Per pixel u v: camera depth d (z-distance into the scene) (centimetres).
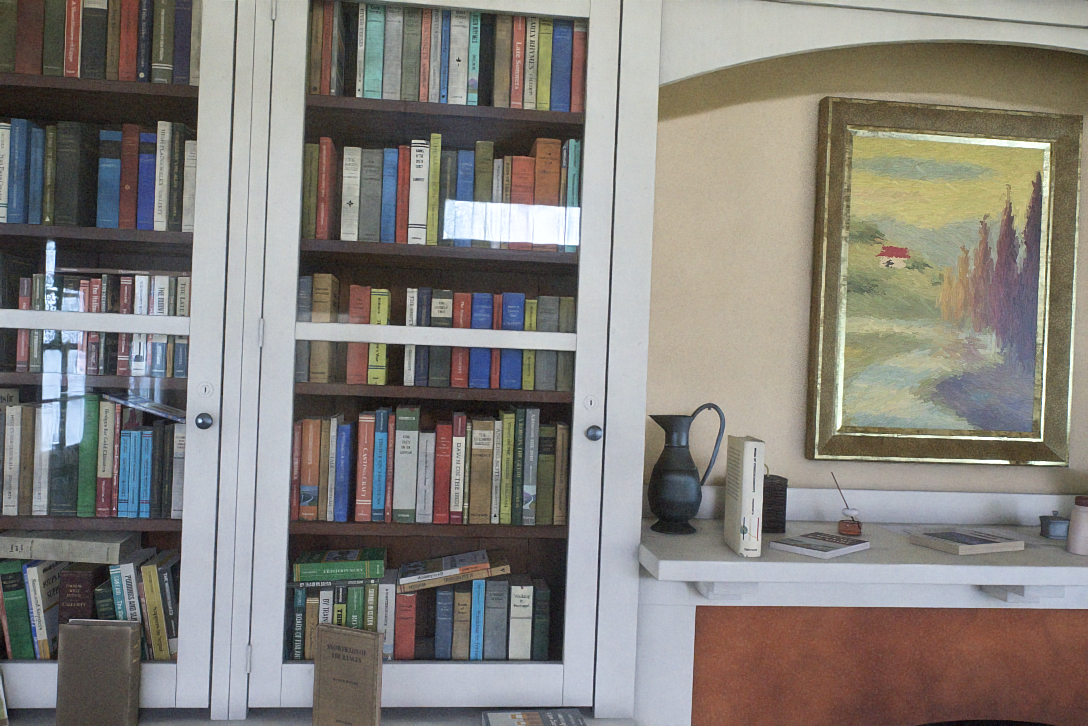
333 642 157.8
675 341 199.2
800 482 202.7
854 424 202.4
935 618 181.0
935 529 197.0
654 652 173.3
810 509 201.3
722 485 200.7
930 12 175.7
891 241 203.0
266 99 161.9
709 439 200.3
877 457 200.0
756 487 160.9
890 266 203.0
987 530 198.3
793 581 157.9
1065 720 184.3
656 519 195.8
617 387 169.4
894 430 203.1
